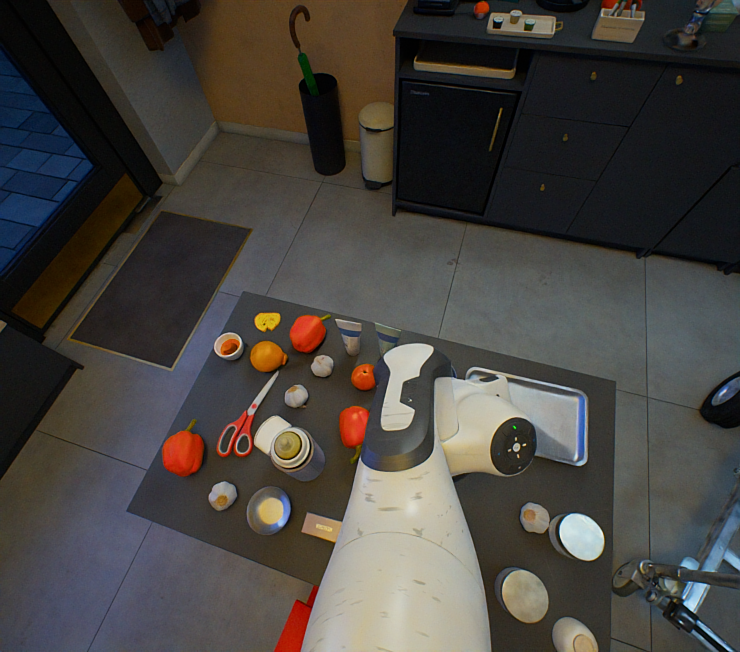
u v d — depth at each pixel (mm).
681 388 1593
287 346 895
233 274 2014
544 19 1277
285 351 890
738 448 1474
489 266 1936
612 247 1936
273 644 1284
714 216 1591
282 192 2274
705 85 1212
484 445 431
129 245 2155
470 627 198
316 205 2207
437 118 1571
